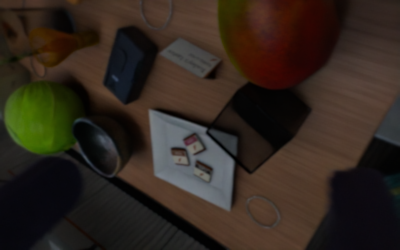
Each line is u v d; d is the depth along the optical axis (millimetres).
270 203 430
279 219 434
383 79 282
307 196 392
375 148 1078
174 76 431
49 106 512
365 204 52
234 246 529
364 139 317
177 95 445
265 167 410
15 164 2174
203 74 356
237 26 231
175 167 520
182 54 375
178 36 396
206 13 357
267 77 251
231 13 230
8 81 635
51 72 623
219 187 477
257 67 245
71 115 537
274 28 217
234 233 513
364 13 267
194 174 490
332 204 60
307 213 404
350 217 51
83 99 597
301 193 395
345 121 320
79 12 488
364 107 303
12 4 593
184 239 1838
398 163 1055
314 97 328
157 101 476
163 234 1852
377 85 287
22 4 573
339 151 339
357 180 59
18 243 82
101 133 572
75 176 103
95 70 533
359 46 281
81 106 572
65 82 608
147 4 402
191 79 416
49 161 95
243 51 243
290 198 409
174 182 520
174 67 424
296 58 229
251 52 238
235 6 224
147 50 406
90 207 1946
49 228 92
